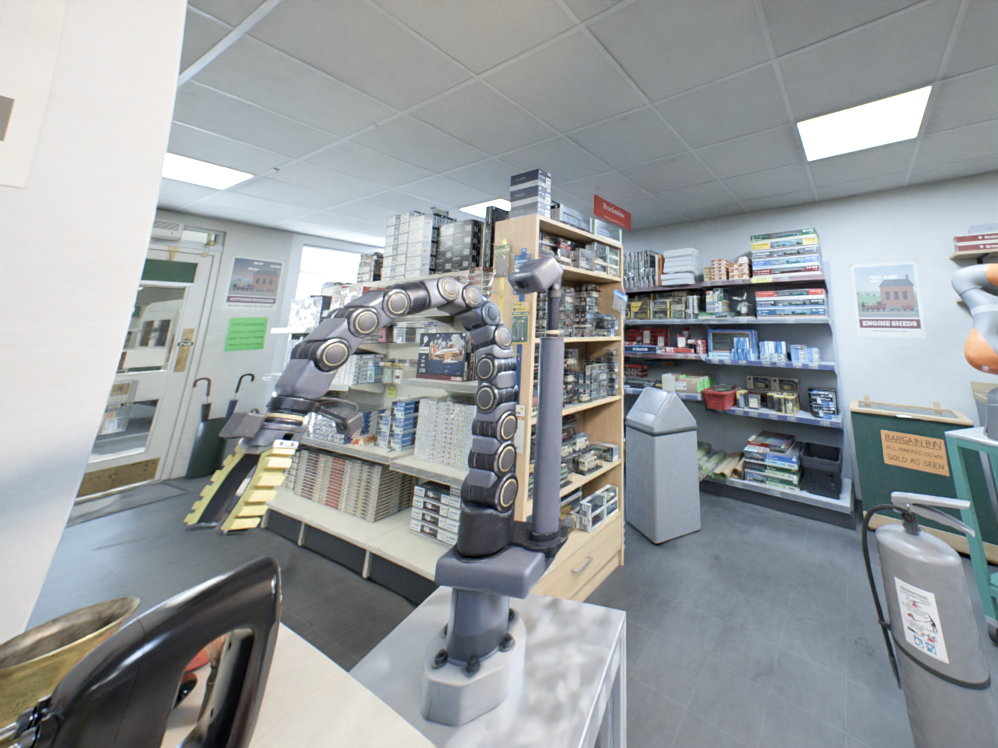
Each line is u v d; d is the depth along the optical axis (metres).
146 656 0.399
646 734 1.358
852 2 1.460
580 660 0.737
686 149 2.533
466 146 2.507
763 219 3.773
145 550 2.659
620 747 0.785
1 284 0.602
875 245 3.280
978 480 2.430
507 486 0.740
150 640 0.404
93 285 0.652
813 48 1.671
